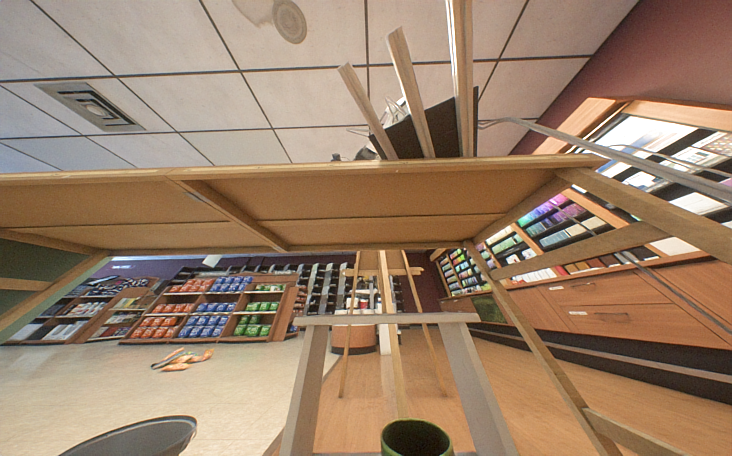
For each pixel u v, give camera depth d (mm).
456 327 352
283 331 2737
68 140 2095
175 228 584
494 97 1750
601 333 1149
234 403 848
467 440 580
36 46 1362
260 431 644
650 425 634
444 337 417
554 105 1799
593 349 1219
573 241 1602
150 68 1495
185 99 1716
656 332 923
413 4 1208
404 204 488
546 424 651
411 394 903
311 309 4797
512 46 1411
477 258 663
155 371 1353
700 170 932
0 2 1169
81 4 1182
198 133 2041
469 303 2734
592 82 1491
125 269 6341
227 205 449
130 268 6354
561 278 1352
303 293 3526
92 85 1598
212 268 5772
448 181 404
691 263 892
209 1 1181
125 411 797
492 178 397
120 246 744
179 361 1474
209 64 1479
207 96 1696
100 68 1490
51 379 1224
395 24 1291
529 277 2015
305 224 575
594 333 1186
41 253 661
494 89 1686
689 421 652
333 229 629
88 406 847
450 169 326
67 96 1663
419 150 348
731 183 868
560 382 401
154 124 1936
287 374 1230
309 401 306
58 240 663
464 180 402
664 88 1136
